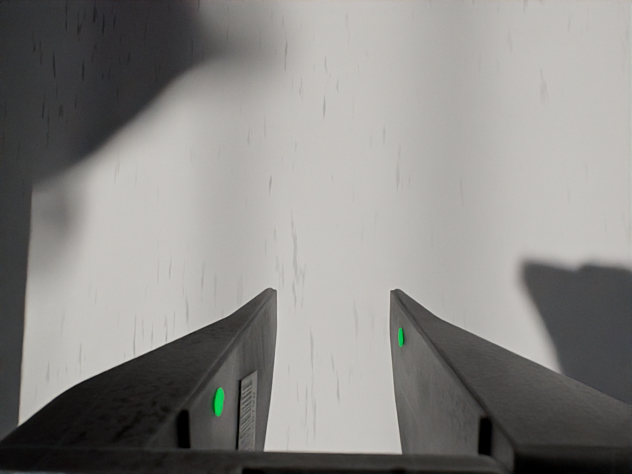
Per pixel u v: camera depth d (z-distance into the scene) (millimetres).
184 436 63
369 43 257
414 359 98
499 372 74
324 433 251
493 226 248
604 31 229
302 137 278
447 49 254
